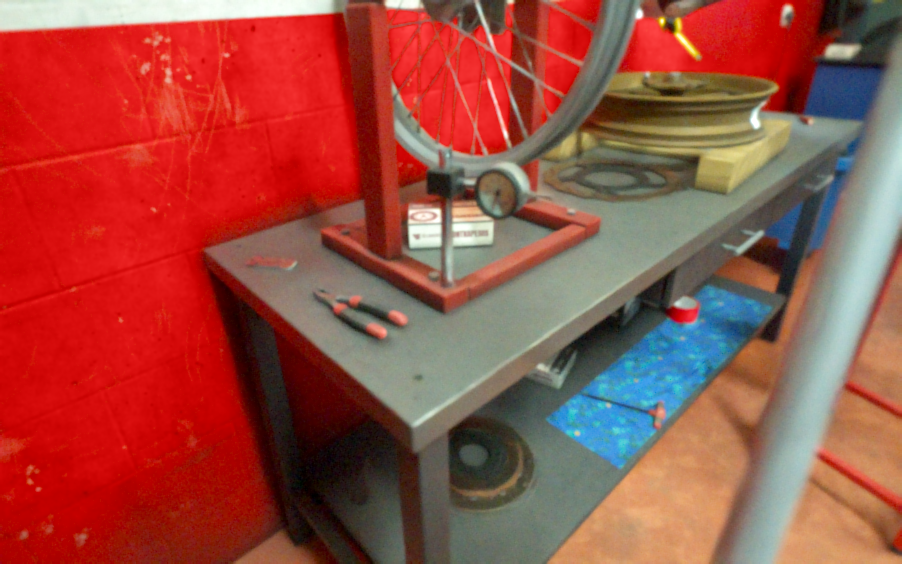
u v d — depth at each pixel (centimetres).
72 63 74.0
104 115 78.6
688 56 200.4
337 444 132.3
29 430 85.9
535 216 97.8
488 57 128.8
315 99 101.1
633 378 149.9
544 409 140.3
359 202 113.9
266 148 97.7
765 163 125.6
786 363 28.1
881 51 241.7
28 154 74.0
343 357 63.7
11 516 88.4
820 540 125.1
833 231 26.9
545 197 58.2
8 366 80.9
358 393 60.6
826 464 131.3
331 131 105.8
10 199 74.3
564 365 149.0
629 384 147.7
